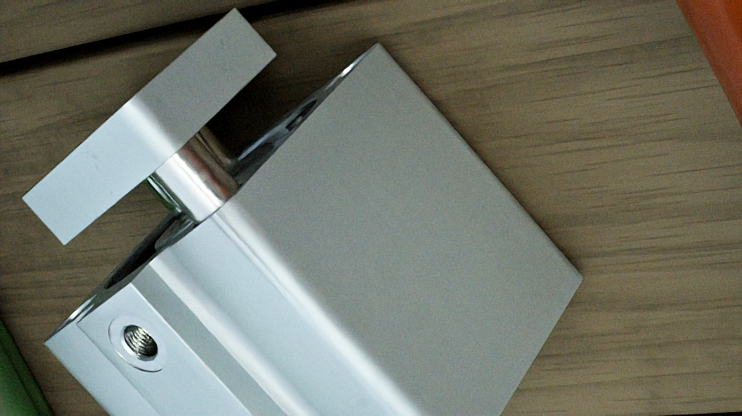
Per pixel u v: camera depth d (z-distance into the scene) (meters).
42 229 0.473
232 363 0.347
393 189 0.361
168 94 0.331
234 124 0.419
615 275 0.391
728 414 0.407
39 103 0.446
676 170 0.368
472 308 0.361
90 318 0.351
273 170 0.340
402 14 0.378
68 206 0.346
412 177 0.367
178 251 0.338
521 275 0.376
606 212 0.383
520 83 0.374
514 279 0.374
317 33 0.392
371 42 0.386
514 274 0.375
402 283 0.350
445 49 0.378
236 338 0.348
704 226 0.372
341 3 0.388
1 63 0.464
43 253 0.479
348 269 0.342
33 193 0.349
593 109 0.369
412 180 0.367
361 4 0.383
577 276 0.389
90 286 0.477
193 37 0.412
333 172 0.352
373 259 0.348
